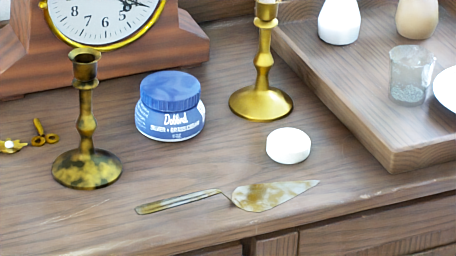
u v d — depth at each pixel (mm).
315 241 1611
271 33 1850
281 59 1843
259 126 1696
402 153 1595
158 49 1770
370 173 1616
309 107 1739
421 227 1674
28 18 1671
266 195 1567
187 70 1808
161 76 1676
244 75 1802
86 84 1520
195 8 1905
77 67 1507
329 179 1602
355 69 1813
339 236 1623
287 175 1606
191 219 1524
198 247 1511
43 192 1557
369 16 1945
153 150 1640
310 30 1902
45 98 1733
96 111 1711
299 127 1697
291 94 1765
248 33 1902
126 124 1688
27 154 1622
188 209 1540
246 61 1834
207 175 1599
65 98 1735
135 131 1675
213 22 1926
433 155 1622
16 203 1537
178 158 1627
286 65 1829
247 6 1940
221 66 1820
